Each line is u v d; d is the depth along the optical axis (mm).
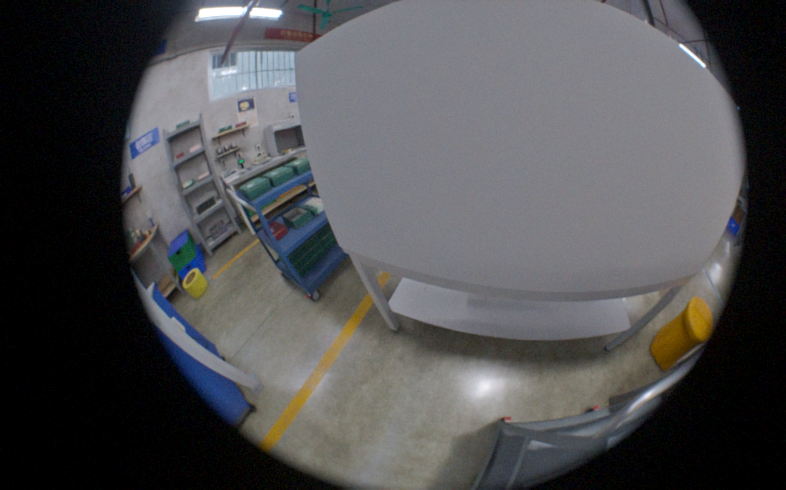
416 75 237
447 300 842
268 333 633
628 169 181
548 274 316
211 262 975
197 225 988
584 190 226
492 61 197
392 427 315
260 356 450
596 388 273
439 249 376
